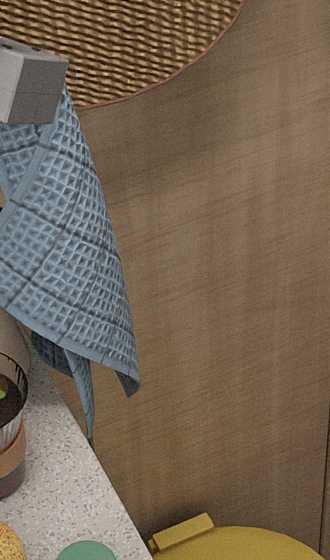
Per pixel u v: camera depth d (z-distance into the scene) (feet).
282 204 5.009
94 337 4.150
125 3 3.975
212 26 4.169
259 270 5.189
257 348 5.486
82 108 4.157
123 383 4.772
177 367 5.351
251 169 4.826
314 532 6.577
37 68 3.186
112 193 4.620
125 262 4.858
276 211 5.019
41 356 4.574
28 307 4.031
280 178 4.917
